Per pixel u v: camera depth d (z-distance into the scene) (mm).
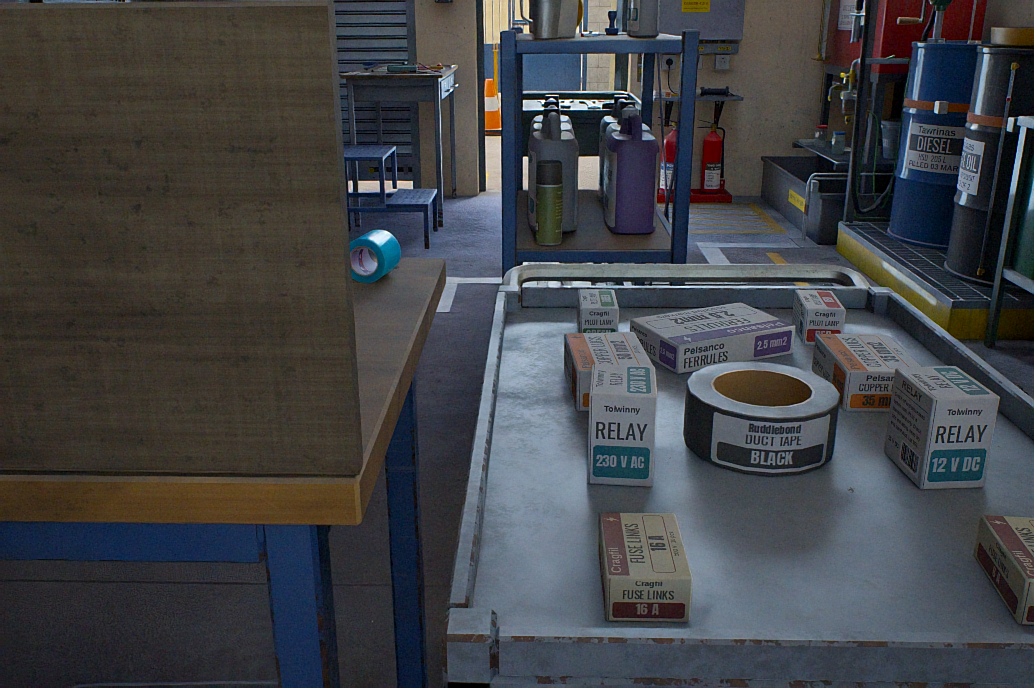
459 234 5167
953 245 3728
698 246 4861
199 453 616
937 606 541
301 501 624
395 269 1130
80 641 1813
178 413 607
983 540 576
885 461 716
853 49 5133
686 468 707
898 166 4311
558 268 1186
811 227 4986
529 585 563
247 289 578
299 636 696
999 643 470
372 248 1056
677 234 2190
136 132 548
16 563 2073
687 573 521
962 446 663
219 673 1723
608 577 520
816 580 566
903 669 475
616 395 659
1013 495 665
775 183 5753
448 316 3760
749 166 6164
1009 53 3342
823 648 472
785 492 671
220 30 528
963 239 3650
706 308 990
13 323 590
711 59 5950
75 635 1831
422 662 1307
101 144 551
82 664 1748
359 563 2066
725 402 705
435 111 5129
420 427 2747
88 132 549
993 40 3488
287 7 522
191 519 631
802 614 534
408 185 6667
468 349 3387
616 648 476
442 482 2423
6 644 1805
